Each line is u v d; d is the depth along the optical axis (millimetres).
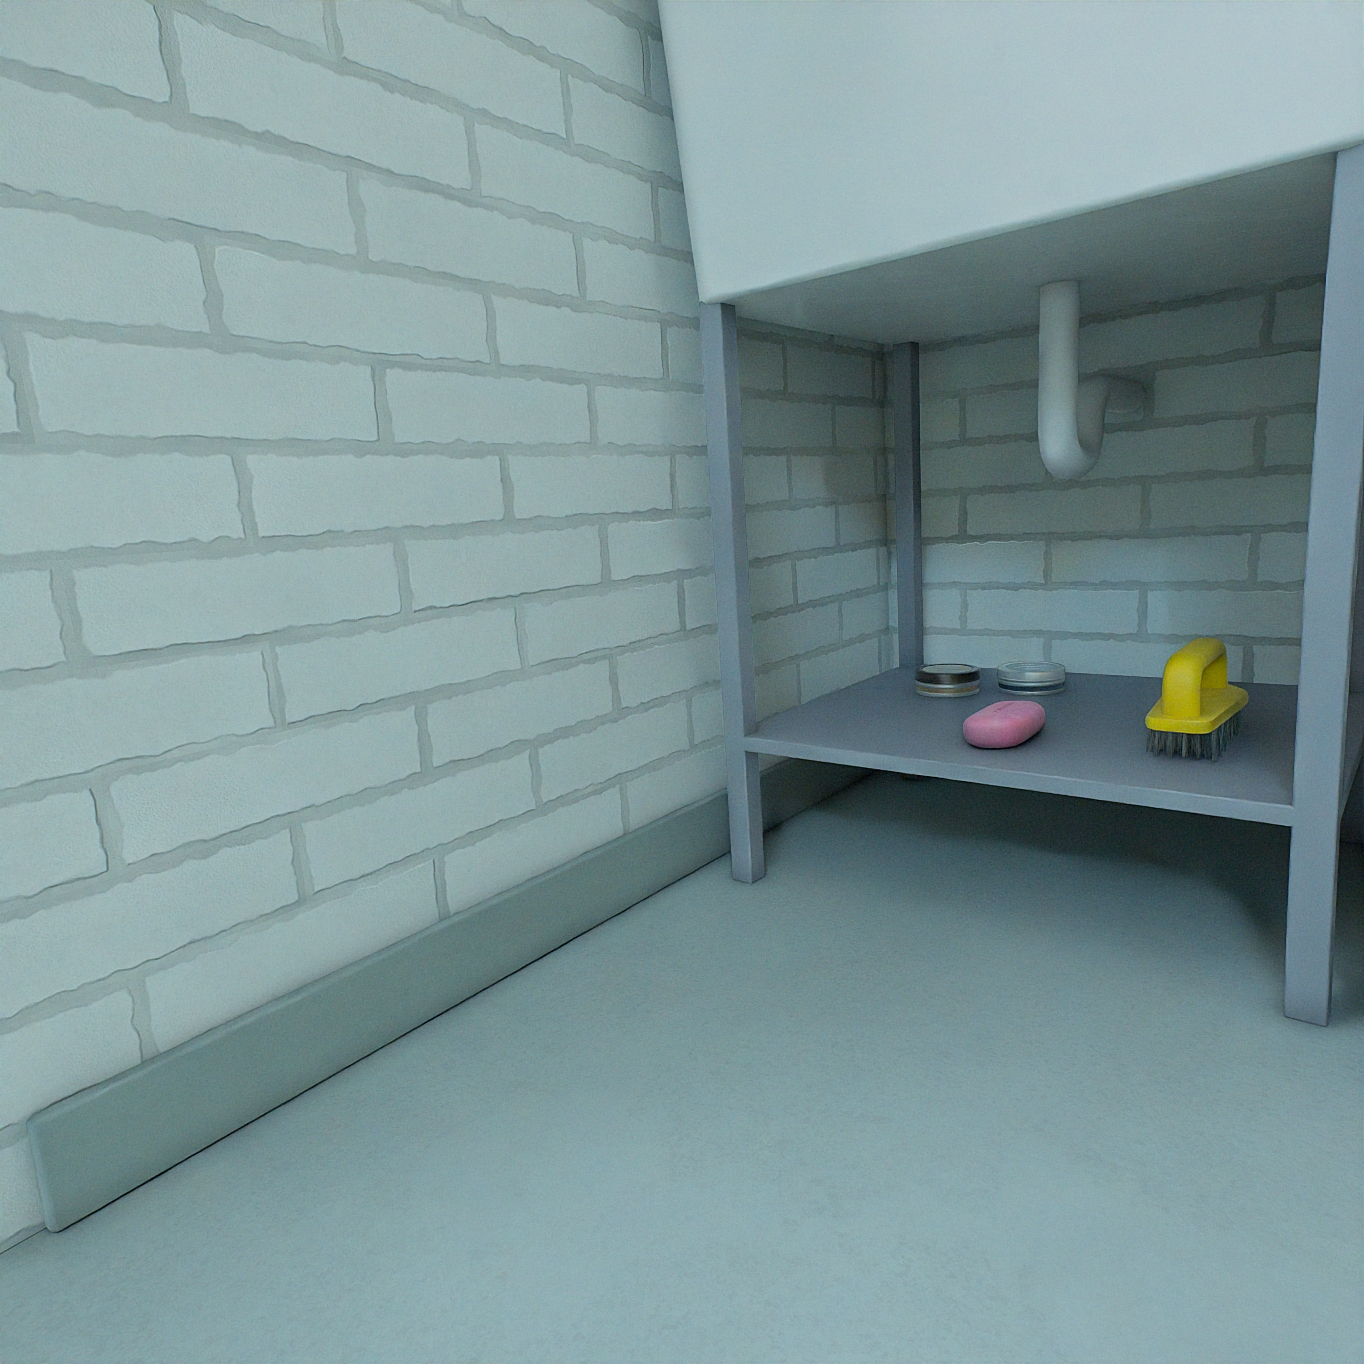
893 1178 537
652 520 923
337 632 665
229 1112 614
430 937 728
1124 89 616
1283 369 1008
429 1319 466
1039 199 661
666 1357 437
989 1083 615
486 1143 589
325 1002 662
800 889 932
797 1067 644
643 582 918
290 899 651
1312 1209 502
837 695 1083
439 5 701
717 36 778
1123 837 1014
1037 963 762
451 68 712
